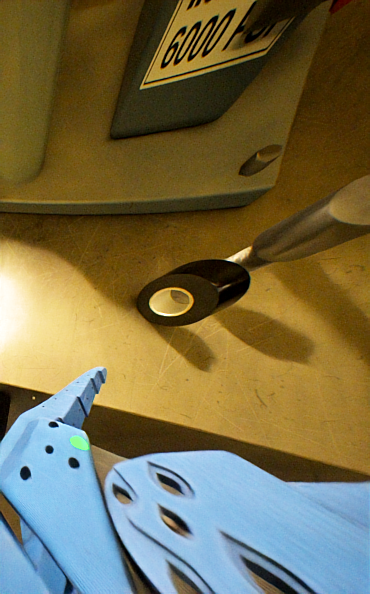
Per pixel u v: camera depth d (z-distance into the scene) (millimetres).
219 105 163
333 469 850
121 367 158
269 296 155
